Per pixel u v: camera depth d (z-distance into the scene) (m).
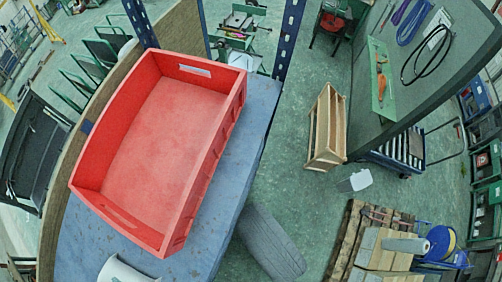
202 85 0.495
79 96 2.188
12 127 0.765
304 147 1.958
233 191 0.411
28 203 1.424
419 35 0.858
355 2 2.008
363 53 2.042
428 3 0.647
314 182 1.813
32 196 1.080
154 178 0.403
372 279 0.989
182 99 0.487
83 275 0.283
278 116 2.093
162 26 0.618
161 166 0.415
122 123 0.420
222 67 0.398
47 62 2.634
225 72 0.410
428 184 1.765
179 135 0.447
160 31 0.621
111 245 0.338
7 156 0.730
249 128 0.472
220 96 0.492
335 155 1.372
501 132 1.065
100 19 3.083
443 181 1.766
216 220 0.384
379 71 1.220
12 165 0.773
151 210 0.374
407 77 1.009
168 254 0.267
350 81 2.345
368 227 1.439
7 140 0.709
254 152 0.448
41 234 0.265
